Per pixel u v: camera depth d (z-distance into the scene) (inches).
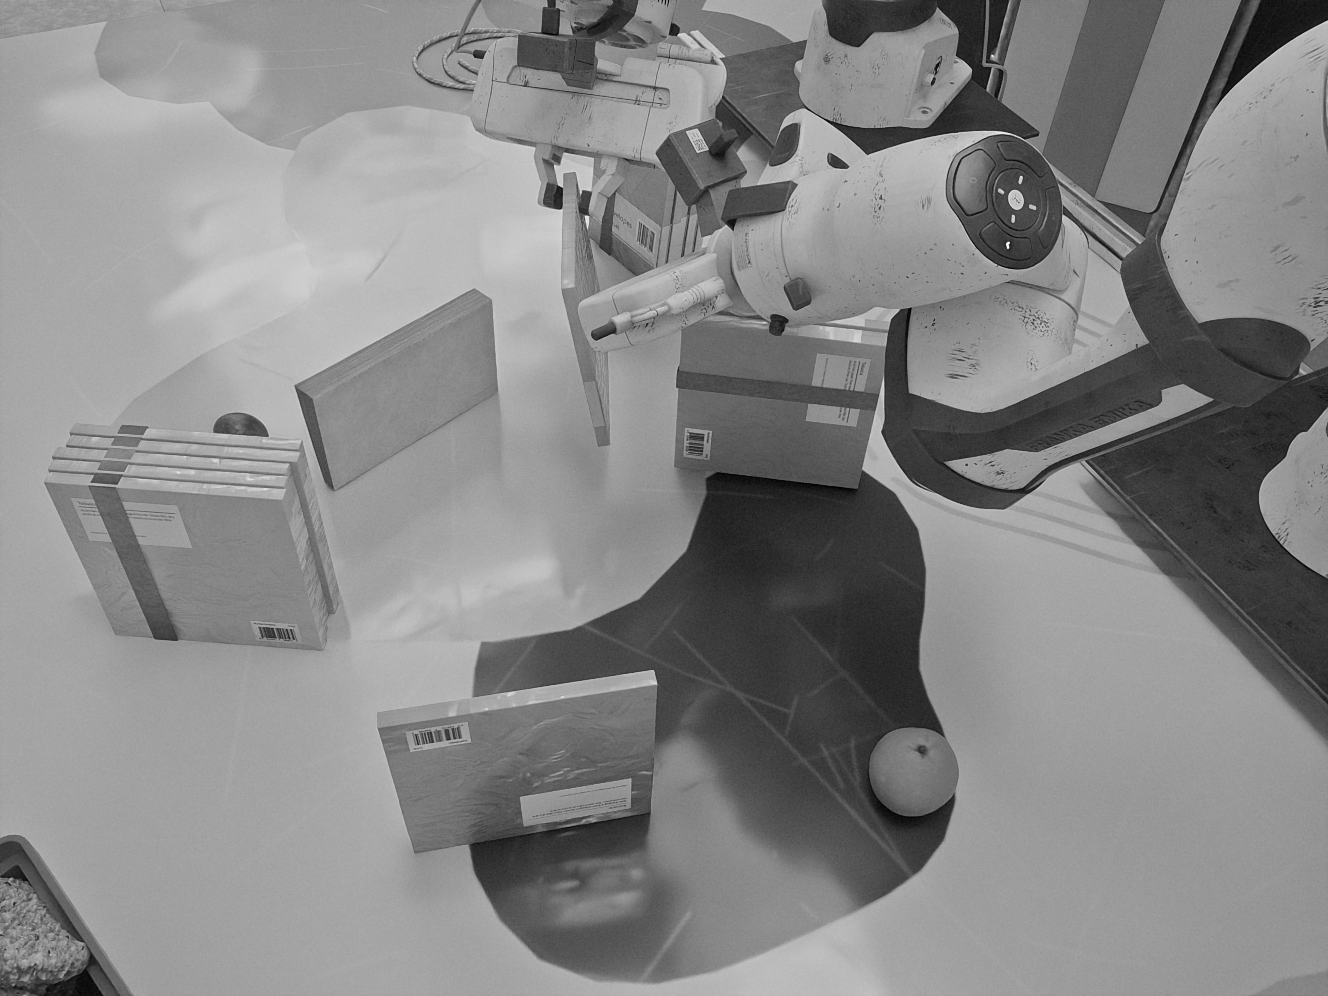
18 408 39.20
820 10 50.35
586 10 34.06
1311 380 39.99
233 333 42.17
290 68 55.48
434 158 50.50
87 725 31.06
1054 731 31.83
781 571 35.38
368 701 31.83
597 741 26.59
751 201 26.59
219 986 26.58
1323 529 33.60
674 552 35.76
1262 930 28.21
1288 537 34.56
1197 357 19.40
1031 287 25.23
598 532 36.22
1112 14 75.60
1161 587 35.40
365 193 48.51
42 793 29.69
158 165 49.48
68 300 43.17
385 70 55.63
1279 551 34.64
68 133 50.98
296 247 45.82
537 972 27.01
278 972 26.83
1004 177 22.53
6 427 38.57
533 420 39.55
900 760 29.02
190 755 30.55
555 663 32.86
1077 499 37.80
